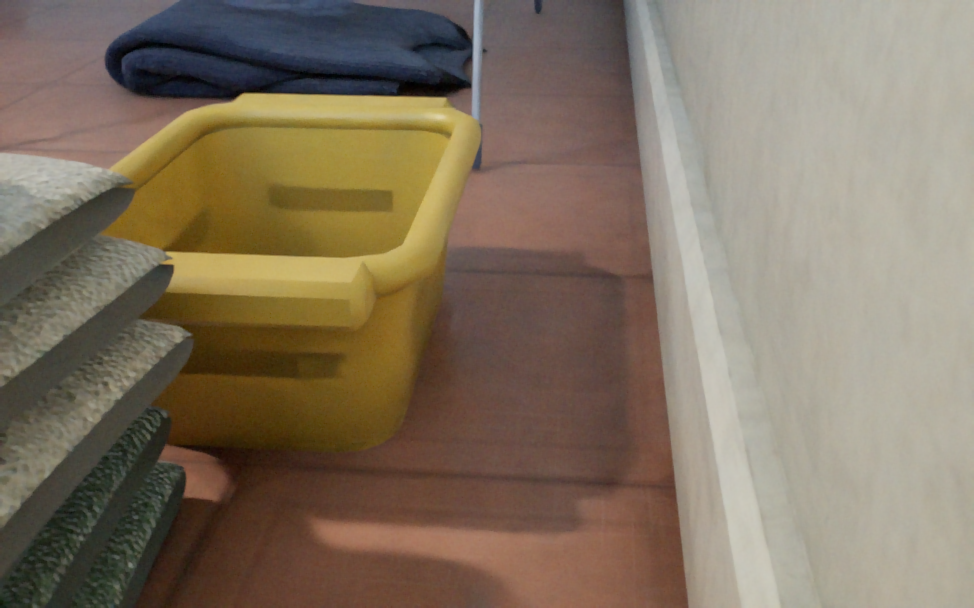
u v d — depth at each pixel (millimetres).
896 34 181
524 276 580
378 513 388
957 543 143
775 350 282
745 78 356
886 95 186
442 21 1115
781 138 285
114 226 439
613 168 750
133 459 340
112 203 304
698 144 499
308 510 390
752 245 328
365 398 410
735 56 383
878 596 179
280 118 547
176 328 330
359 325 353
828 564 215
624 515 387
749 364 315
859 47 206
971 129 144
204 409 416
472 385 472
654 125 618
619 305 547
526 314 537
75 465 273
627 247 618
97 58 1071
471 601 345
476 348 504
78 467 273
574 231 641
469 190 708
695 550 330
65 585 299
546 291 563
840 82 221
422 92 945
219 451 425
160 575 357
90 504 315
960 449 144
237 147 552
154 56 899
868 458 188
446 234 402
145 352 309
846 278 209
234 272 353
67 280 283
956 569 143
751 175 335
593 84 971
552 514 387
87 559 310
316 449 424
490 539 374
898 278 175
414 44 1027
